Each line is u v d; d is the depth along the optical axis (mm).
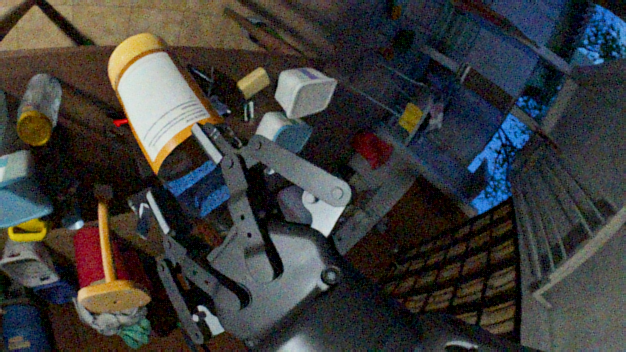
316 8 1723
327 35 2006
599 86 1348
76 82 334
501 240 1948
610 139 902
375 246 3673
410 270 3107
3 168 223
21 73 231
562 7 2498
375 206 4418
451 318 71
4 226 211
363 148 3957
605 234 462
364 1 2040
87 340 981
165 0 985
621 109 852
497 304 1178
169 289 104
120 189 551
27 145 287
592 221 735
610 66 1007
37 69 256
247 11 1363
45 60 263
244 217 105
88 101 373
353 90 2969
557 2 2554
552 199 1429
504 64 3615
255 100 747
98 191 462
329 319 64
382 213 4312
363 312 68
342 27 2070
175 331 1572
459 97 4392
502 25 2623
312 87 729
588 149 1196
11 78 217
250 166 121
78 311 796
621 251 367
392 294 2671
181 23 1125
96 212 517
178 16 1088
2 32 277
